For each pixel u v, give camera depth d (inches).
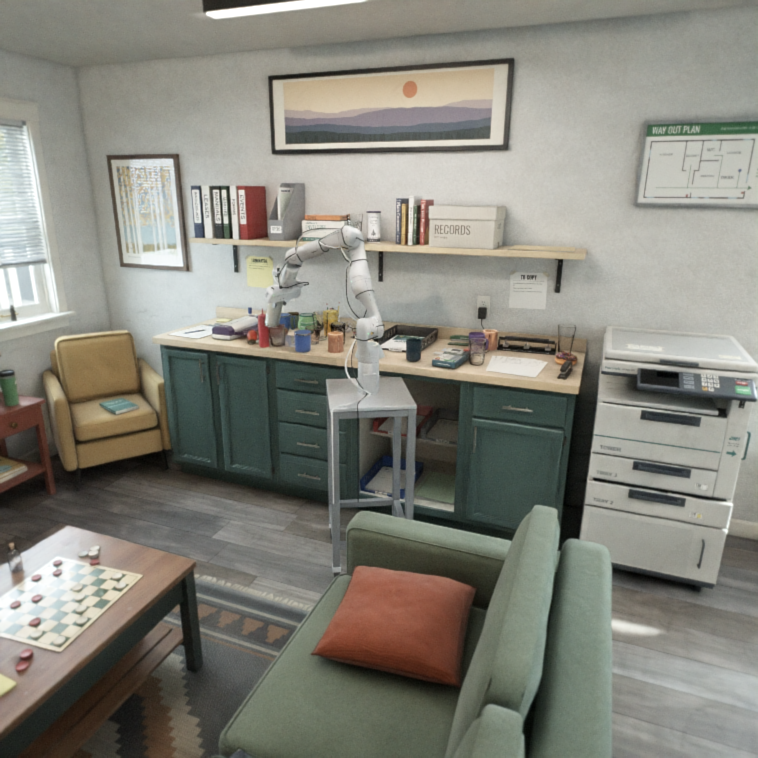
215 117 135.01
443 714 56.85
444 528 77.21
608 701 45.58
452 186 119.80
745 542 115.99
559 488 105.71
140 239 151.77
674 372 90.72
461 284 124.82
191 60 133.22
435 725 55.64
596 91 105.79
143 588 73.77
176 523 121.18
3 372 121.56
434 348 120.94
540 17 101.93
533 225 116.16
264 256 140.55
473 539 74.75
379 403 94.91
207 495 132.51
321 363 114.76
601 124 106.96
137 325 161.34
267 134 131.48
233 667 84.22
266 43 120.98
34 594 72.34
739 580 104.48
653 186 106.04
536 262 117.93
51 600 71.30
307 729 55.15
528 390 102.74
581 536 103.41
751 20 95.06
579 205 112.09
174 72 135.63
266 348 119.97
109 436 134.05
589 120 107.49
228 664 84.75
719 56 97.88
